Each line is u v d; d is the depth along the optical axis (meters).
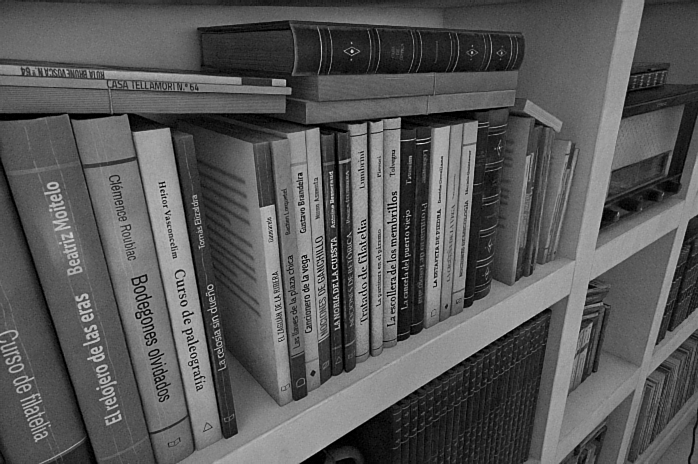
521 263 0.739
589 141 0.733
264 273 0.446
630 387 1.240
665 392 1.510
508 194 0.688
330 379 0.543
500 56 0.561
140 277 0.368
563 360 0.899
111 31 0.564
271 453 0.483
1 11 0.499
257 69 0.468
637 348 1.241
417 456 0.706
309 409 0.501
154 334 0.389
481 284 0.685
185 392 0.428
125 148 0.335
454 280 0.634
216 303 0.413
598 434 1.328
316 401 0.511
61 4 0.528
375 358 0.575
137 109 0.335
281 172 0.415
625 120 0.837
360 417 0.559
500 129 0.601
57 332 0.344
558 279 0.783
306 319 0.490
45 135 0.301
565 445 1.052
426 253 0.590
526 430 0.936
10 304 0.321
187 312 0.402
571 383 1.149
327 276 0.497
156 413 0.413
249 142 0.402
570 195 0.780
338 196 0.470
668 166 1.015
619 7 0.655
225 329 0.586
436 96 0.517
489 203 0.637
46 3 0.520
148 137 0.342
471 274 0.655
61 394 0.362
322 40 0.417
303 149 0.426
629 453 1.526
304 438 0.508
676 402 1.662
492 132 0.596
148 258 0.368
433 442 0.722
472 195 0.608
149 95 0.337
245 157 0.413
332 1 0.612
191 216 0.376
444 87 0.518
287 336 0.483
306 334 0.496
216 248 0.535
